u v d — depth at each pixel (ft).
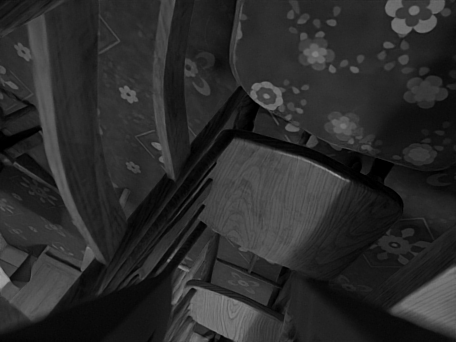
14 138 6.842
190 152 1.874
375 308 0.251
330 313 0.255
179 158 1.762
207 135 1.964
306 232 2.914
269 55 1.952
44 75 0.815
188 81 4.357
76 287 1.481
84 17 0.826
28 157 7.019
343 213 2.601
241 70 2.081
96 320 0.219
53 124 0.925
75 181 1.153
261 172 2.615
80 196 1.213
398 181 4.254
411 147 2.027
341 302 0.262
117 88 4.886
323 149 4.329
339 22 1.703
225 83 4.179
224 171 2.758
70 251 10.093
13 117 5.603
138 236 1.649
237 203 2.981
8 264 11.465
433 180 4.066
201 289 4.499
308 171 2.439
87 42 0.885
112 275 1.563
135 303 0.251
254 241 3.288
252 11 1.818
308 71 1.934
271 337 4.755
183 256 3.193
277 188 2.673
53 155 1.024
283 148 2.415
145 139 5.429
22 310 9.347
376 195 2.371
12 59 5.262
